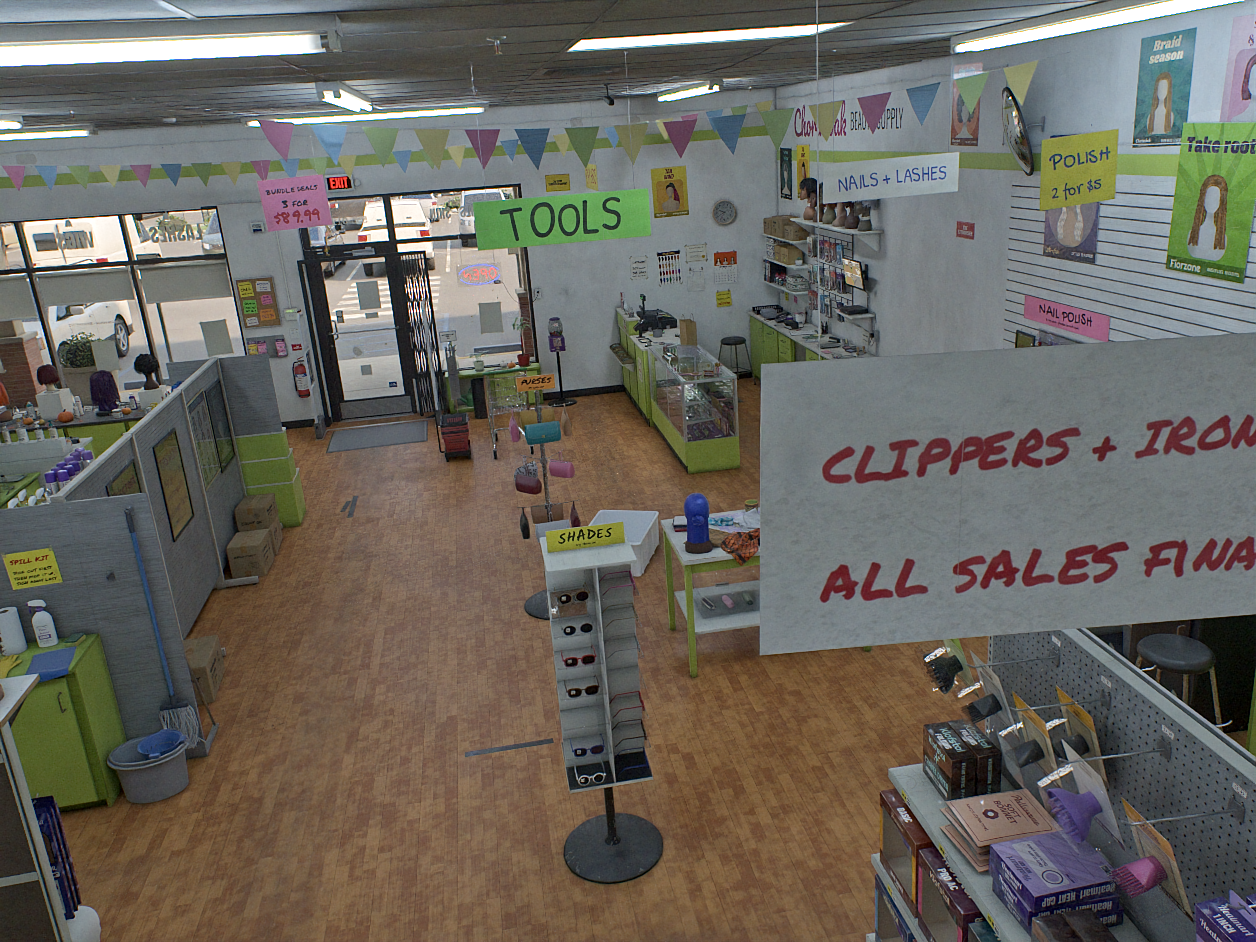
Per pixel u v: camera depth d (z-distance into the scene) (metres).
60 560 5.348
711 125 11.764
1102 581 0.960
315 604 7.660
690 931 4.302
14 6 2.469
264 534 8.371
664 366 10.406
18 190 10.682
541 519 7.305
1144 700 2.500
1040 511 0.929
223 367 8.766
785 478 0.890
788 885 4.517
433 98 8.738
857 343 10.721
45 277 11.763
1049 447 0.911
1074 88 6.558
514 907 4.507
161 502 6.855
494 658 6.660
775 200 12.831
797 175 11.980
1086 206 6.555
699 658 6.470
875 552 0.923
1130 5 4.355
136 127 11.274
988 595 0.951
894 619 0.947
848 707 5.823
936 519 0.920
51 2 2.439
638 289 12.876
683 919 4.369
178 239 11.891
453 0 2.787
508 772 5.456
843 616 0.940
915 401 0.882
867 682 6.064
